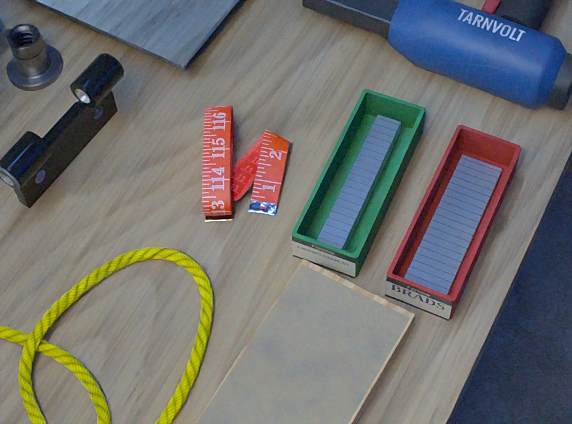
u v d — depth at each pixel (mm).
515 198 786
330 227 758
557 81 787
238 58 865
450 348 723
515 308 1619
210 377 718
